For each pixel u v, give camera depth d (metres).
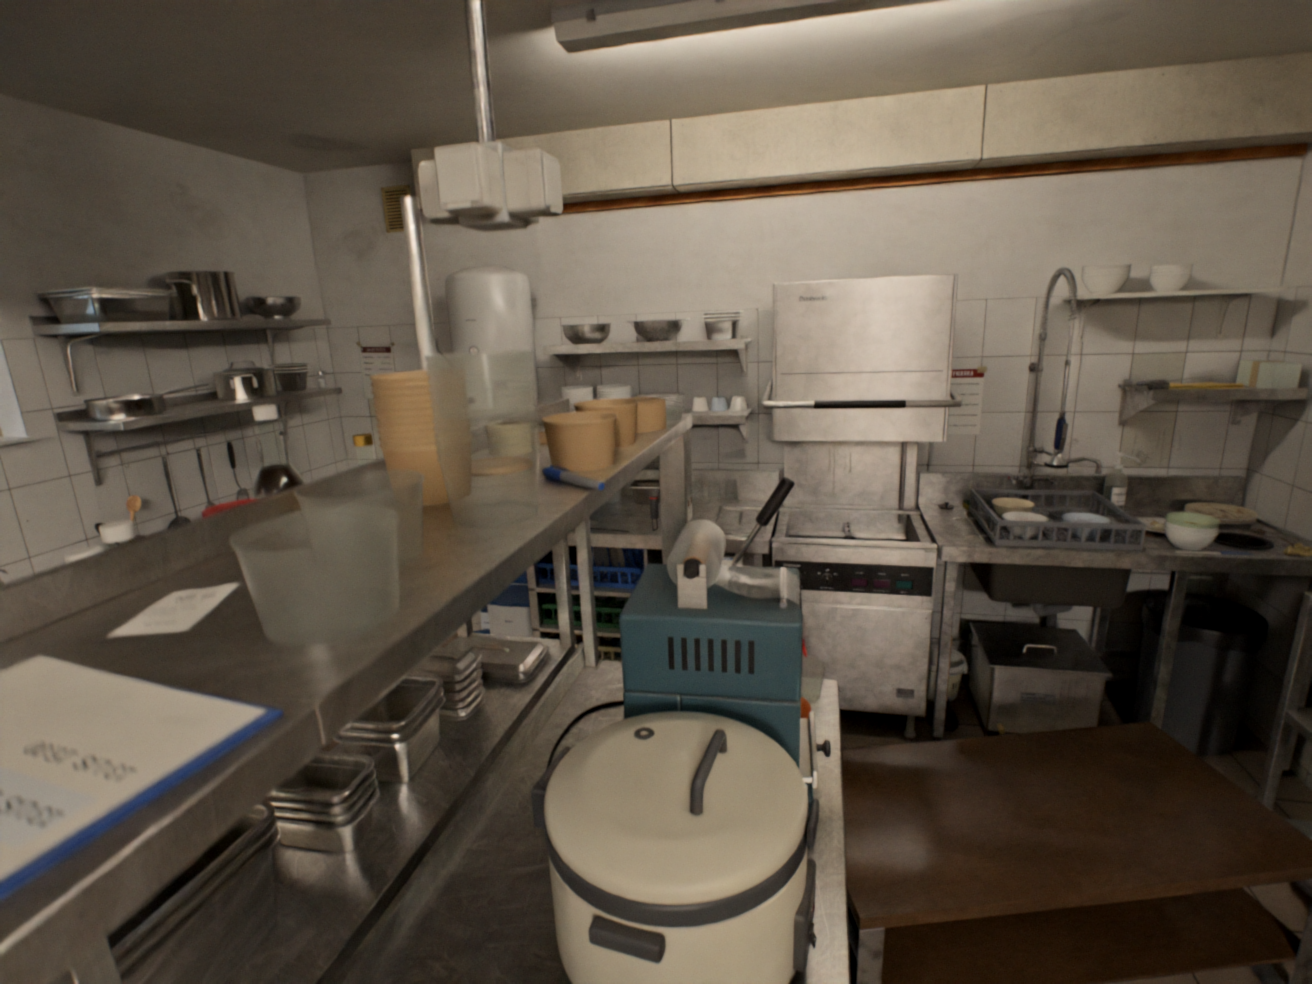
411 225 0.947
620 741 0.978
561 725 1.493
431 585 0.571
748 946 0.784
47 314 2.379
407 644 0.483
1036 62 2.350
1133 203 2.718
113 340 2.605
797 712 1.097
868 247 2.993
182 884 0.911
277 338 3.403
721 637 1.088
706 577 1.109
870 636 2.723
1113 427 2.942
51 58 1.962
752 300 3.169
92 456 2.535
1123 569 2.509
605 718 1.512
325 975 0.873
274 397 3.015
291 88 2.307
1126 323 2.829
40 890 0.266
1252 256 2.668
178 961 0.779
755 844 0.790
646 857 0.774
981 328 2.966
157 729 0.368
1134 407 2.808
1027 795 1.858
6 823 0.299
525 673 1.588
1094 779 1.908
